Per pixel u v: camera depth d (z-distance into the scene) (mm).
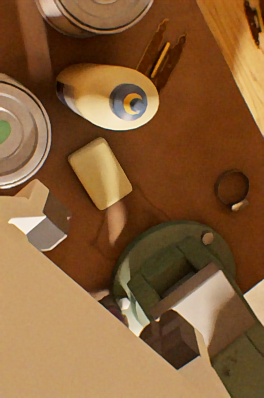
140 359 90
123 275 524
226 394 137
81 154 465
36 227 121
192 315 440
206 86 504
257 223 580
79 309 84
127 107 318
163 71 482
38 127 361
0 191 469
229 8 672
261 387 450
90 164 470
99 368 77
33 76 446
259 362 461
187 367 142
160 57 472
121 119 331
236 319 458
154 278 485
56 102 460
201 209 548
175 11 469
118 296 531
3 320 66
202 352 146
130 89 324
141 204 522
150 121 496
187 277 488
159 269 492
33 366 65
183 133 512
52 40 441
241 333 466
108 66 352
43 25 435
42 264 84
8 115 356
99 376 76
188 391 98
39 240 123
